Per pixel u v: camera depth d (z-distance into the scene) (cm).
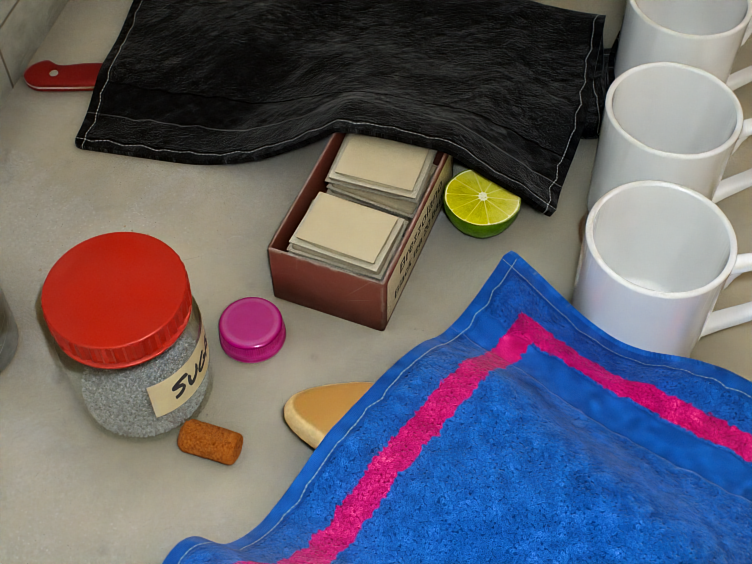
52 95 78.6
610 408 62.3
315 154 74.9
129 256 56.8
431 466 56.4
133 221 71.4
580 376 63.6
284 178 73.6
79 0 85.1
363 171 67.7
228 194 72.8
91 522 58.6
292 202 72.3
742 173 67.8
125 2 84.9
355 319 66.0
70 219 71.5
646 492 56.6
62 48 81.7
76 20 83.6
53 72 78.6
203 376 60.5
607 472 56.8
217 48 78.1
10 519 58.7
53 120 77.1
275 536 54.5
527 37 79.0
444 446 57.2
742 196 72.5
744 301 67.3
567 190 72.9
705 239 61.2
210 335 65.9
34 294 67.8
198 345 58.4
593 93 76.7
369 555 54.1
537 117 74.0
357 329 66.2
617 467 57.7
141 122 76.3
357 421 57.7
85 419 62.5
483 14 80.0
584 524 54.6
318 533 54.9
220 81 77.2
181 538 58.1
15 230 71.0
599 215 60.4
